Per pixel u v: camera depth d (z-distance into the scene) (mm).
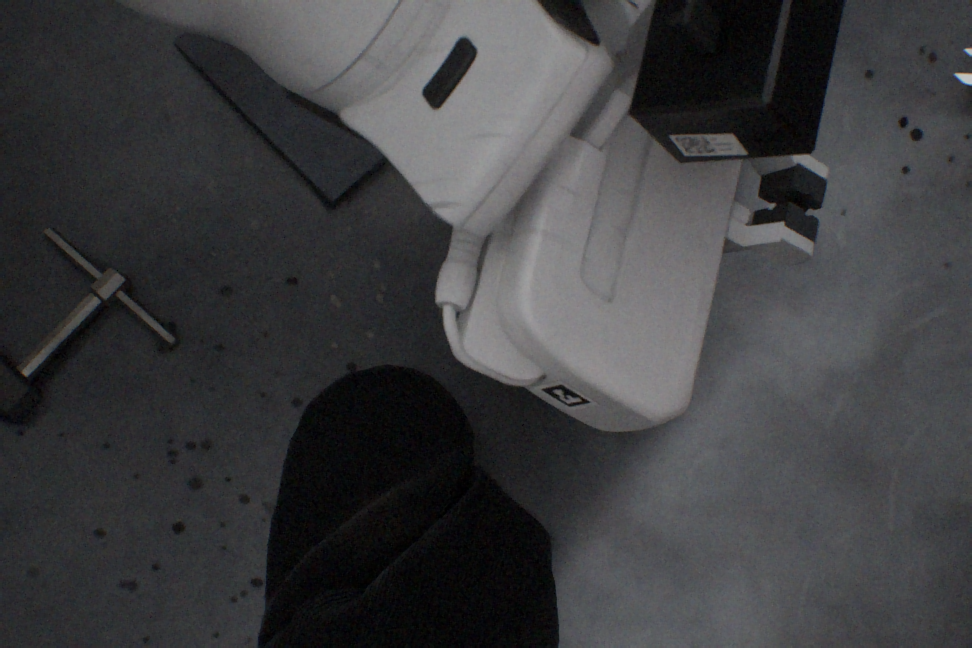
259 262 791
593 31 485
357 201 798
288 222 796
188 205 798
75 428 770
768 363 777
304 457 761
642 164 563
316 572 726
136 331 782
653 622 746
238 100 805
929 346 778
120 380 776
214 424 770
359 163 796
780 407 771
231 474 764
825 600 748
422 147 494
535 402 772
